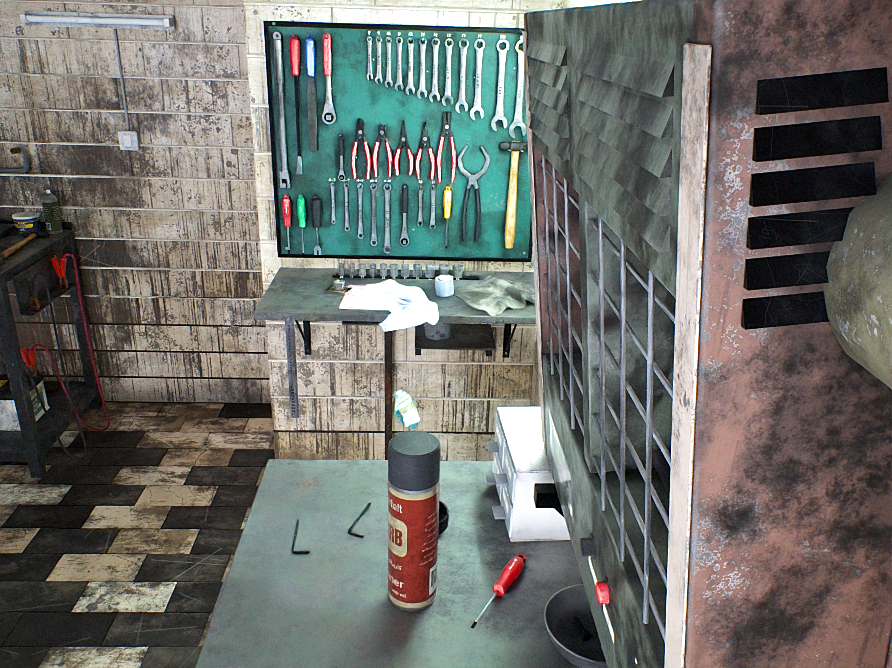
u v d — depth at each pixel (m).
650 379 0.476
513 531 1.092
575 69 0.572
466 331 2.478
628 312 0.675
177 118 3.215
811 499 0.402
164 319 3.576
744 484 0.397
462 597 0.990
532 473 1.055
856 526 0.410
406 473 0.882
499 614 0.963
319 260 2.446
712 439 0.386
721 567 0.419
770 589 0.426
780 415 0.381
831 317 0.352
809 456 0.391
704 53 0.315
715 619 0.434
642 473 0.535
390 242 2.409
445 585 1.010
